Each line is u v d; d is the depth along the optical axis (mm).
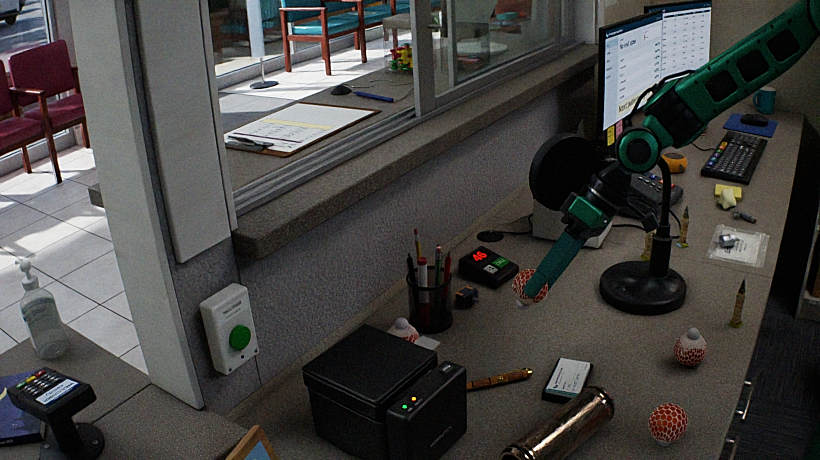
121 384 1051
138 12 761
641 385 1085
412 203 1395
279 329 1123
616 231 1602
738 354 1130
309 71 6821
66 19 4765
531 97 1666
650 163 1017
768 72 896
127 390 1037
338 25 6539
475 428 1026
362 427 930
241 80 6604
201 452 908
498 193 1726
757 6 2407
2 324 2711
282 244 1016
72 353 1131
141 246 899
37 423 927
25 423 925
